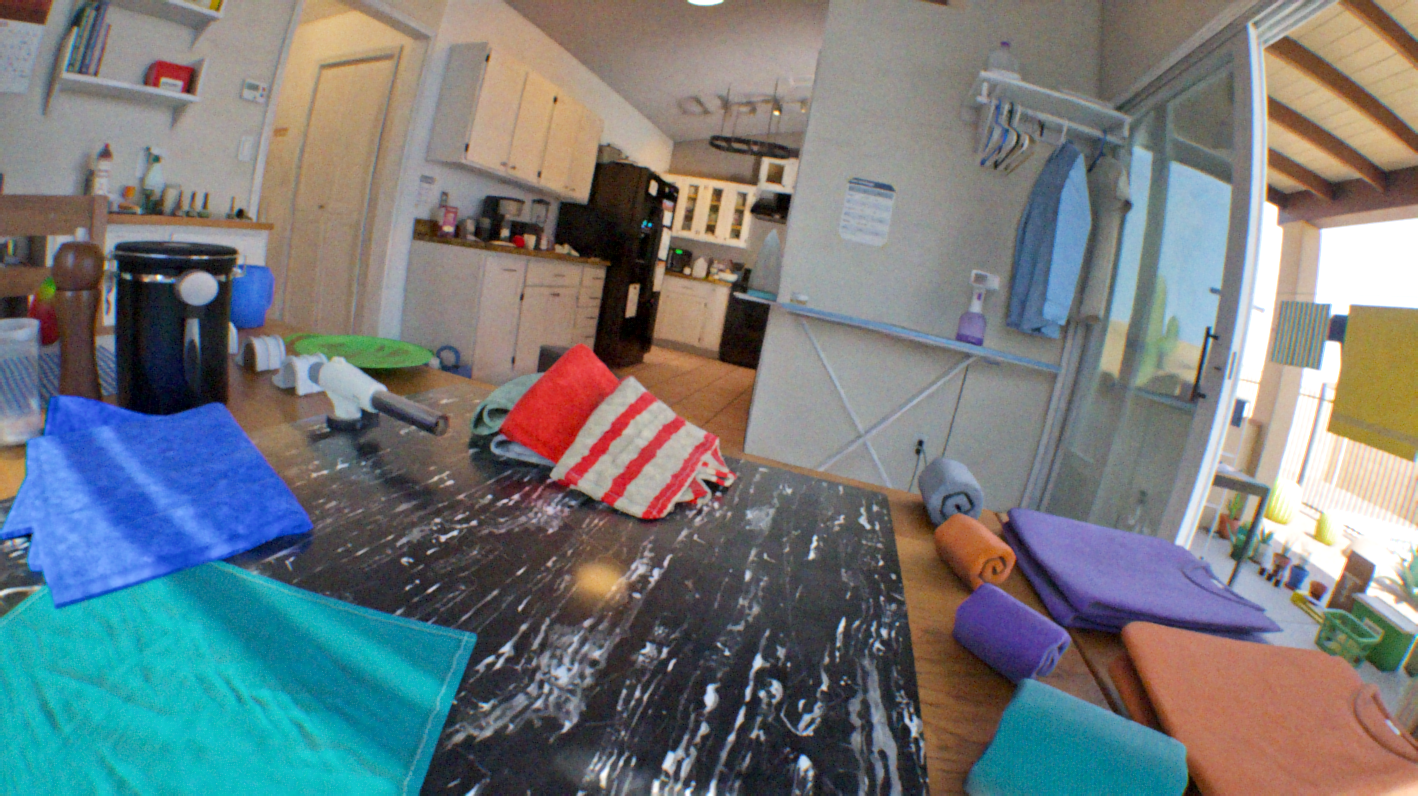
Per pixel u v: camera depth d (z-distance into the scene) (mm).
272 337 556
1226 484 1334
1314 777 112
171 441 285
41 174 877
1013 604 288
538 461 475
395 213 2904
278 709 153
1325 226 2456
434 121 2976
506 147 3341
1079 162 1624
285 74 3090
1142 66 1575
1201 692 196
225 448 302
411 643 221
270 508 265
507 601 278
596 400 534
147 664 134
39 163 853
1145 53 1540
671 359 6129
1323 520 3115
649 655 262
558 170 4021
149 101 1244
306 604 219
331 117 3038
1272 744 146
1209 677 207
